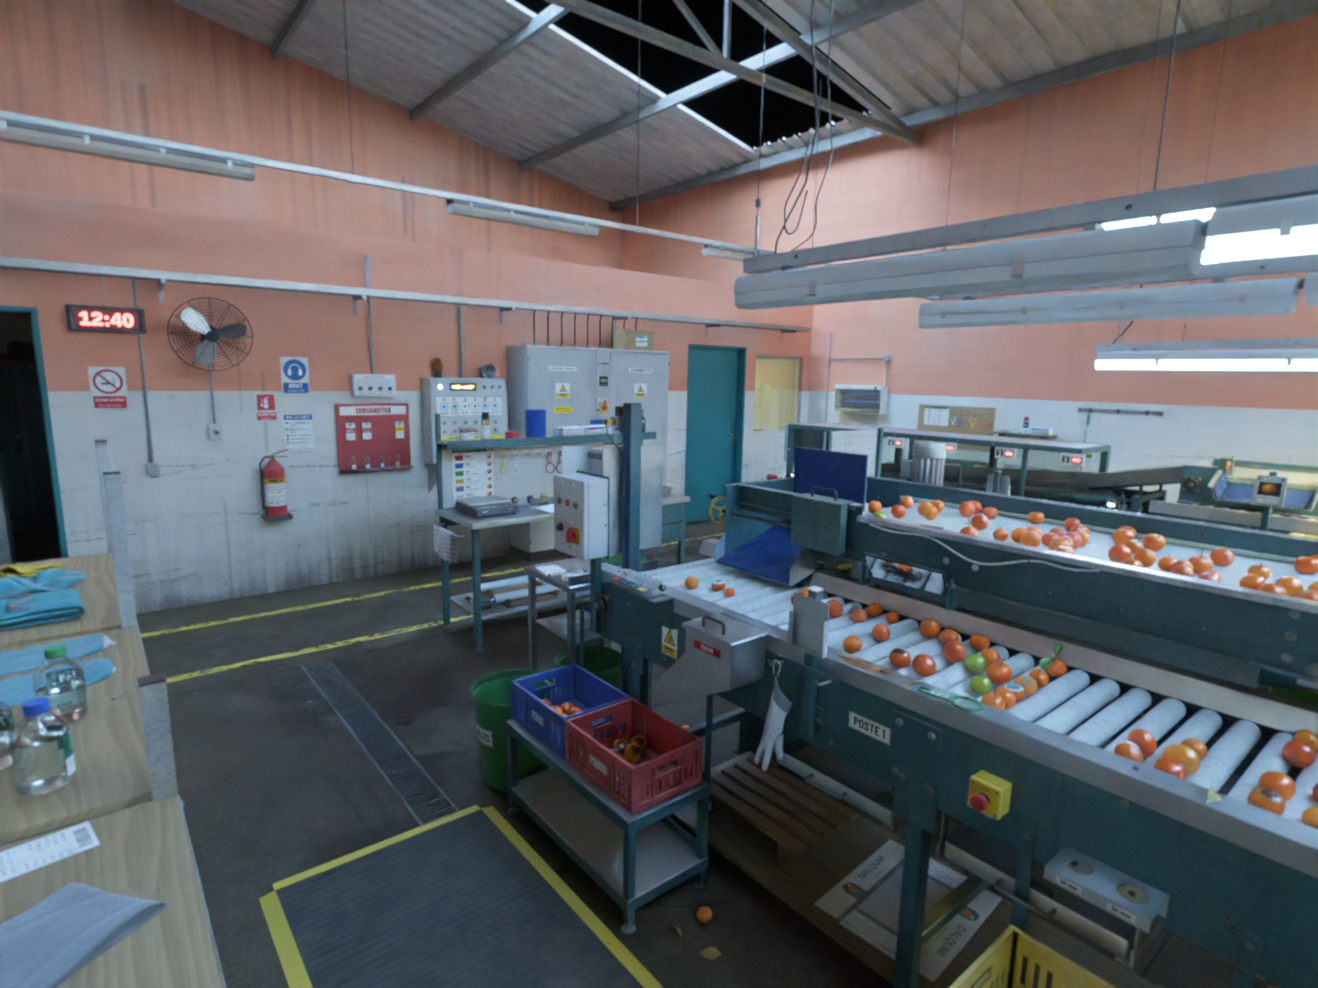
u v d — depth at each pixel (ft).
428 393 20.003
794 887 7.699
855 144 28.300
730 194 33.781
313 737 11.395
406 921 7.596
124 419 16.204
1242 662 5.711
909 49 22.048
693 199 35.769
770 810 8.513
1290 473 13.089
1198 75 19.721
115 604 6.930
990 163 24.306
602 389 22.785
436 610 17.521
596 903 7.946
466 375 21.203
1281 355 12.336
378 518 20.163
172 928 2.960
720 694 7.756
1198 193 4.574
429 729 11.719
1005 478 12.813
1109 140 21.520
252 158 14.234
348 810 9.531
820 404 30.835
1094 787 4.853
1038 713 5.974
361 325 19.134
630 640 8.969
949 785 5.705
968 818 5.603
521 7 23.278
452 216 34.286
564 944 7.335
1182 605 6.099
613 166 34.790
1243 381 19.585
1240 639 5.809
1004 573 7.273
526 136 32.934
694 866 8.020
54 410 15.415
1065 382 23.113
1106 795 4.798
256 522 18.214
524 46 25.448
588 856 8.130
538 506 16.350
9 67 24.087
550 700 9.677
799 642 6.630
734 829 8.664
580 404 22.341
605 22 17.574
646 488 10.471
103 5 25.351
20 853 3.389
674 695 7.564
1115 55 20.416
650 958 7.212
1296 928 4.075
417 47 26.815
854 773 7.037
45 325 15.126
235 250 17.085
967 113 24.753
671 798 7.715
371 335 19.175
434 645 15.294
